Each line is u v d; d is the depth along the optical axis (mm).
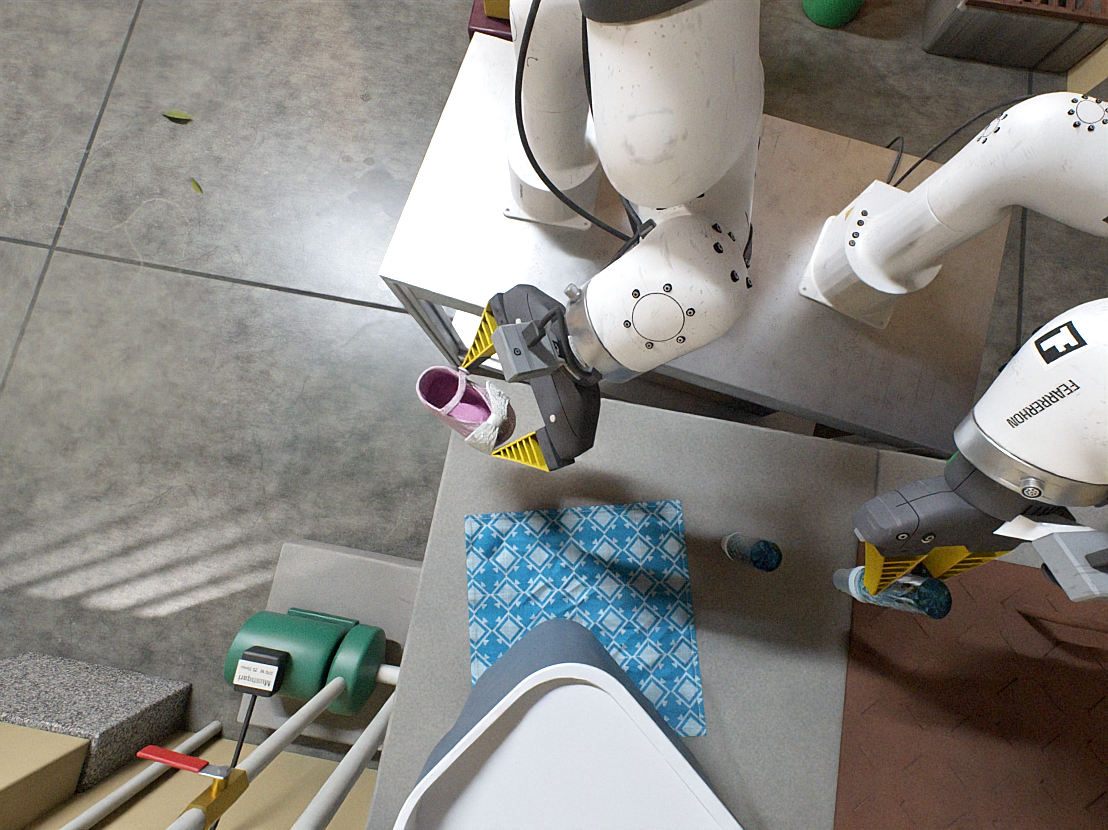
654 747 338
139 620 1071
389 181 1229
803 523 555
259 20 1300
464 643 535
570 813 332
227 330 1171
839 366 628
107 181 1230
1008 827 503
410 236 655
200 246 1203
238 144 1245
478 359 438
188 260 1198
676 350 289
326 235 1207
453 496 559
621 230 657
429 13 1303
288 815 857
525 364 300
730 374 627
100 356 1161
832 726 523
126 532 1100
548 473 563
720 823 327
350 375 1154
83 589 1081
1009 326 1171
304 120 1255
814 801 512
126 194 1224
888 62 1279
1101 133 366
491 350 428
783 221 658
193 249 1202
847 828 503
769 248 652
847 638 536
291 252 1201
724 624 538
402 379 1152
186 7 1306
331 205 1220
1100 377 231
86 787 829
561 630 460
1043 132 376
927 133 1248
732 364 629
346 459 1124
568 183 585
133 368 1157
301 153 1241
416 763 517
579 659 360
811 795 513
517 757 337
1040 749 514
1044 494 269
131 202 1221
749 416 987
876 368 628
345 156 1240
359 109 1260
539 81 453
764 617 539
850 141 676
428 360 1159
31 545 1096
